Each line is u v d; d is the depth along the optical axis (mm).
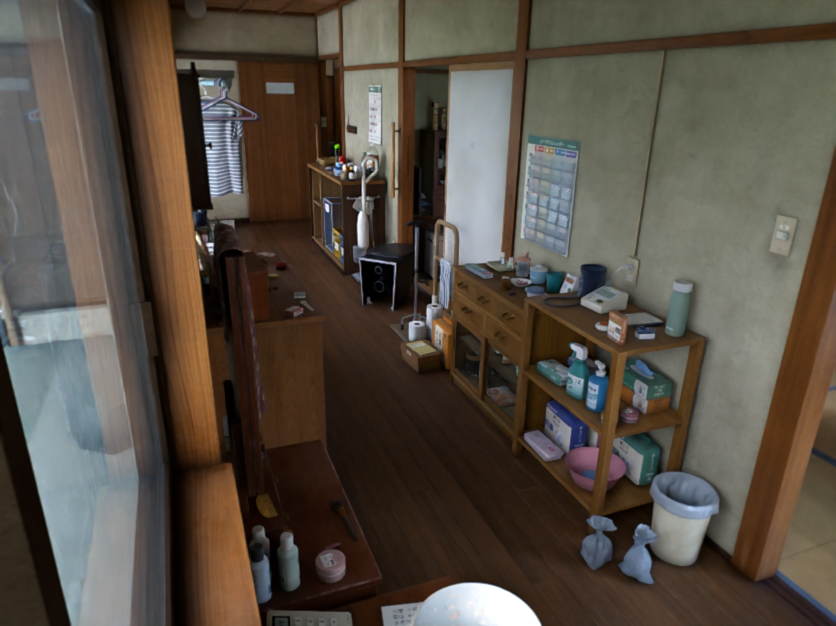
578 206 3091
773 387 2159
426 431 3296
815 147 1919
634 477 2672
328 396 3649
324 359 4141
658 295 2636
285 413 2585
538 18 3228
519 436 3041
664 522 2358
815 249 1941
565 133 3123
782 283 2080
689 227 2432
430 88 7246
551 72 3175
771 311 2131
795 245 2020
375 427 3326
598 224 2959
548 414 2995
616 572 2354
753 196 2146
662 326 2495
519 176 3587
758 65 2070
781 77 1998
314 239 7166
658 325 2502
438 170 7181
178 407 1246
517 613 1141
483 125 3943
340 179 5819
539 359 3020
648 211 2634
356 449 3121
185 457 1289
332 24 7010
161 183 1095
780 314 2100
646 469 2635
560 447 2925
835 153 1848
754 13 2062
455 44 4164
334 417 3419
